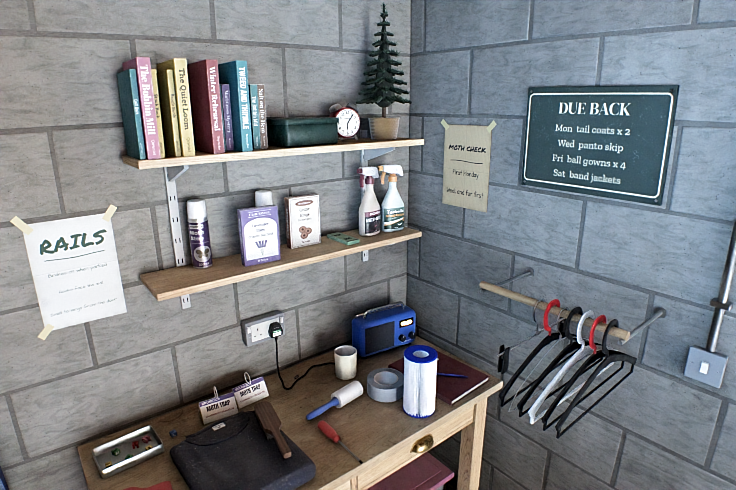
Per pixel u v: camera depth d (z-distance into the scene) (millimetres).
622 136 1191
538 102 1364
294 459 1186
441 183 1755
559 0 1264
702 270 1107
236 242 1484
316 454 1272
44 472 1256
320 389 1573
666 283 1181
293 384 1593
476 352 1770
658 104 1106
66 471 1294
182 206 1351
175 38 1235
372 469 1336
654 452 1278
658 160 1131
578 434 1471
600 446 1414
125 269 1287
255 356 1622
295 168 1559
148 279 1263
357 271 1835
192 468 1147
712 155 1044
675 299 1170
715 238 1072
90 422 1311
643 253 1215
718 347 1104
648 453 1292
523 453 1671
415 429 1370
